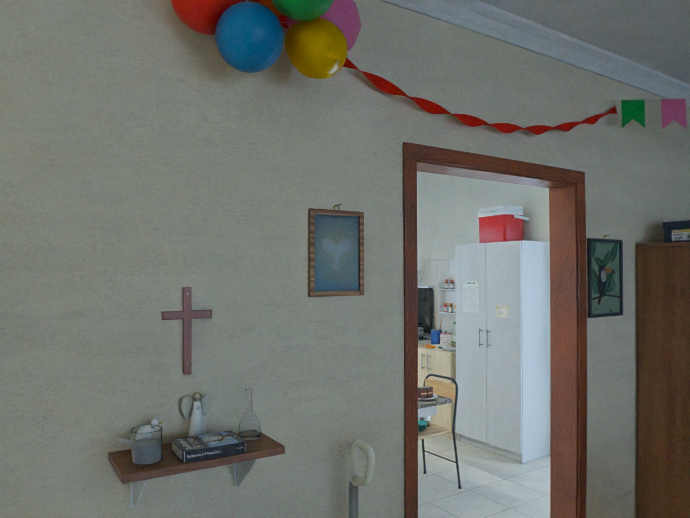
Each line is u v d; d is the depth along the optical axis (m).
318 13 1.500
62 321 1.456
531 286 4.751
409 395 2.075
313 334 1.872
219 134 1.705
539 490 4.071
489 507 3.788
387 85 2.007
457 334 5.316
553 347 2.773
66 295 1.463
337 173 1.936
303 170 1.863
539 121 2.540
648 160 3.058
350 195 1.964
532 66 2.523
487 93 2.355
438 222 6.201
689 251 2.708
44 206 1.438
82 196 1.489
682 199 3.263
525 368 4.691
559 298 2.747
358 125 1.988
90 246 1.498
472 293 5.152
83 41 1.495
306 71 1.619
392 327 2.054
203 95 1.679
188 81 1.654
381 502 2.012
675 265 2.767
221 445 1.483
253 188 1.764
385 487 2.022
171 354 1.613
